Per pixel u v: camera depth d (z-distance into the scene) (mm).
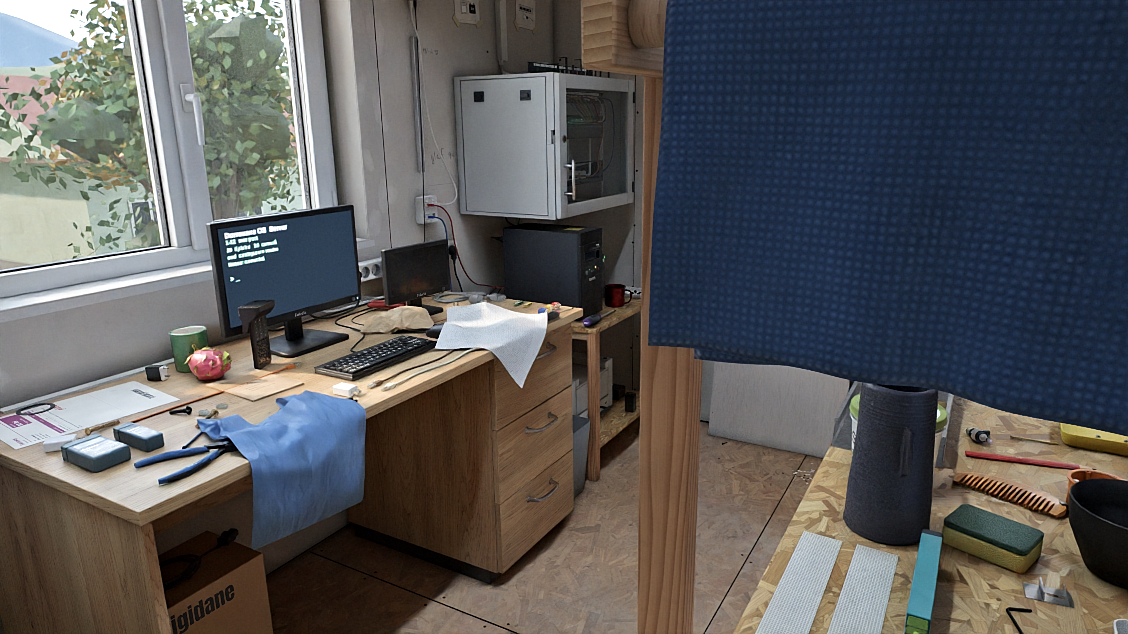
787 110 298
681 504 453
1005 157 260
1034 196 257
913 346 294
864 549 897
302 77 2239
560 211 2567
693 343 342
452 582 2153
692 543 469
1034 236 260
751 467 2844
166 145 1898
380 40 2336
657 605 480
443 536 2186
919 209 278
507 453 2047
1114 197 249
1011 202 262
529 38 3058
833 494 1031
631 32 324
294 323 1930
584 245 2641
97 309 1677
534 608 2033
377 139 2374
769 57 294
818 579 839
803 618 774
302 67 2227
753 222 315
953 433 1226
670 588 471
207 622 1606
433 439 2114
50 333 1597
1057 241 257
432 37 2544
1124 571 801
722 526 2433
